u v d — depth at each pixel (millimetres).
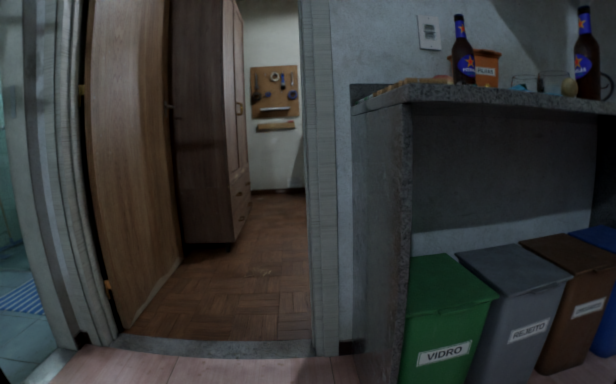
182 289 1636
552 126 997
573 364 759
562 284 660
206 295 1578
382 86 923
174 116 1997
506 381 725
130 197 1373
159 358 1030
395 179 557
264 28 3963
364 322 859
